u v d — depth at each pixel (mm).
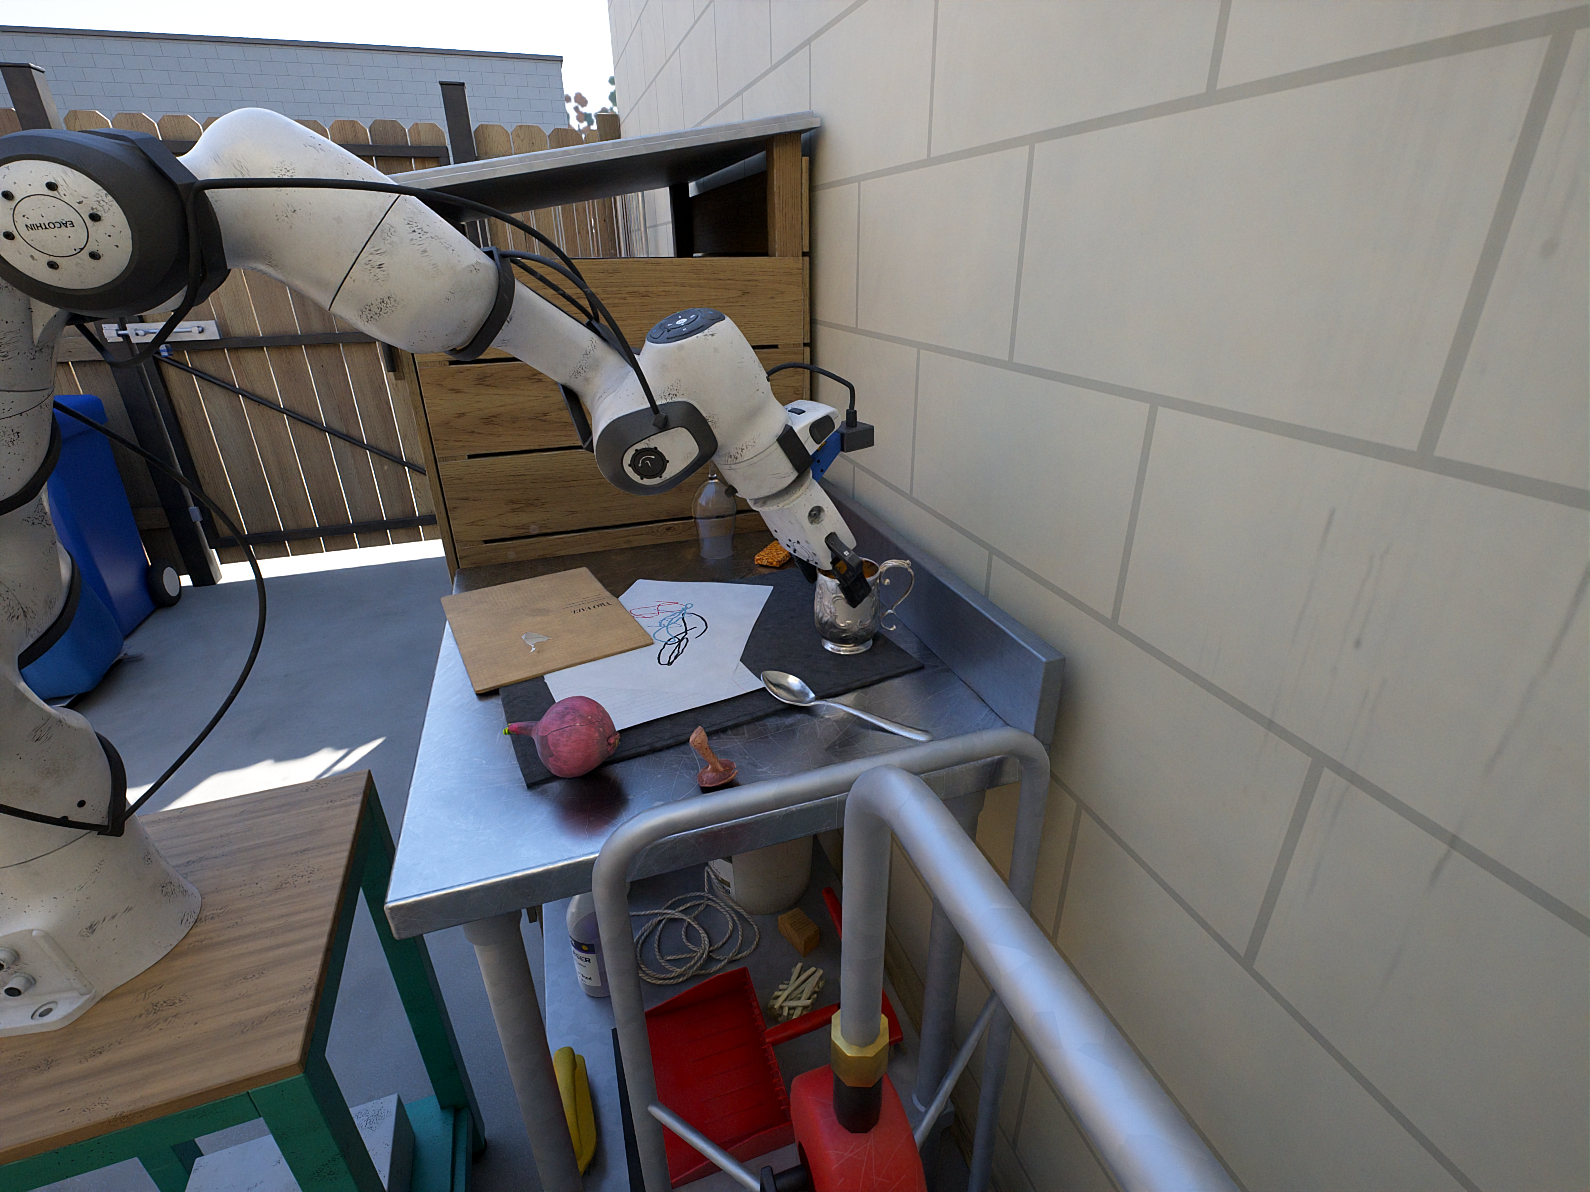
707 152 1184
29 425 504
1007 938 249
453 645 922
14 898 578
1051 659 683
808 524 754
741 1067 1059
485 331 613
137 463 3054
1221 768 572
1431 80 376
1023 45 665
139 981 633
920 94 842
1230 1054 603
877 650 895
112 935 622
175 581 3088
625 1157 956
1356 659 458
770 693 783
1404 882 449
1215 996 610
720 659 875
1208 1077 631
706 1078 1045
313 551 3411
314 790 862
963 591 820
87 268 423
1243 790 555
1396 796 446
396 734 2234
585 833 620
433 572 3381
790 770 694
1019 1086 959
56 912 590
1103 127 591
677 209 1905
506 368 1111
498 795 665
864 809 351
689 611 993
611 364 730
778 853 1249
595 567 1149
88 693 2453
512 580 1105
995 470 809
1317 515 469
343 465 3314
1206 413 538
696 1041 1095
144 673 2572
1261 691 527
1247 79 470
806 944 1219
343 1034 1367
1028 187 688
